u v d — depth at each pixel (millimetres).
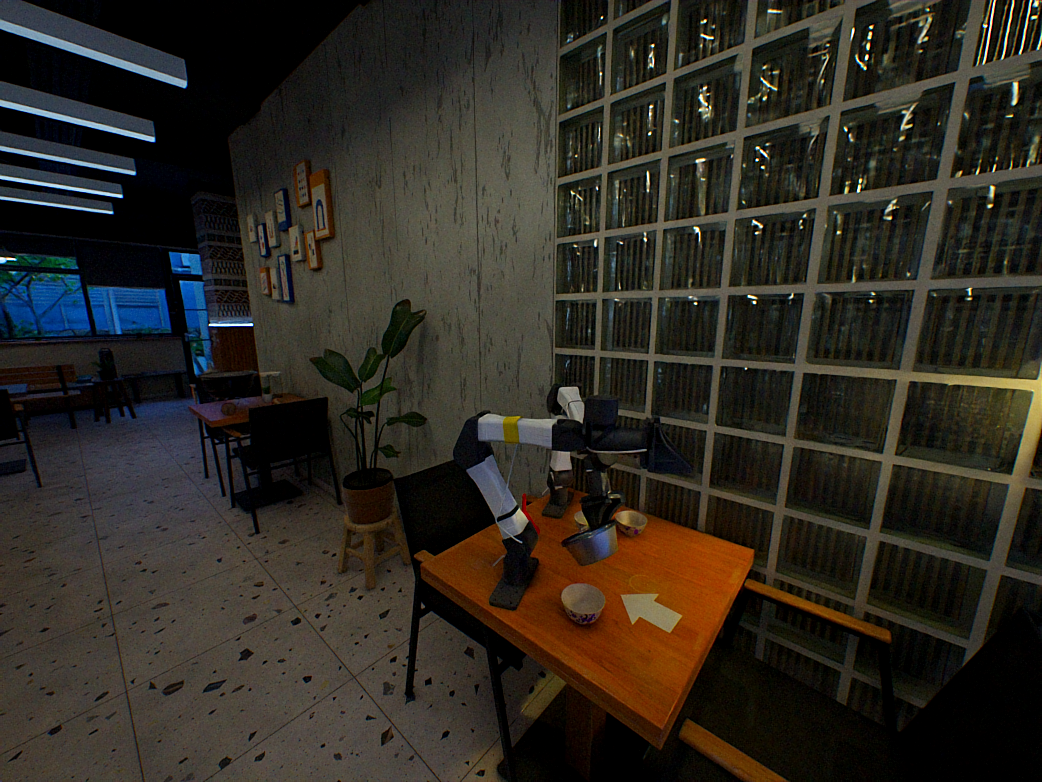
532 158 1469
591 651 807
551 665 808
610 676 751
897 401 920
